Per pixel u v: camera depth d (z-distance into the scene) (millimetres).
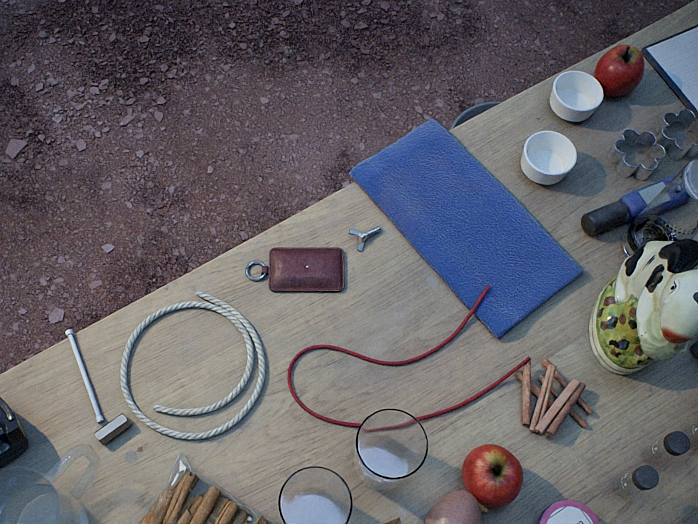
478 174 910
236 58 2079
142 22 2139
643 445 798
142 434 812
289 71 2061
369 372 833
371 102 2019
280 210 1904
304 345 846
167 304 867
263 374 827
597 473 788
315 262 870
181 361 841
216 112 2016
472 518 720
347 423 807
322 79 2050
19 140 1992
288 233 898
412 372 832
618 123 948
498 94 2022
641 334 700
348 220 903
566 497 780
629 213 875
